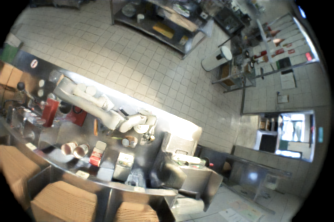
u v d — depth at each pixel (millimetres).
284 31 1369
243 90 2830
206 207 455
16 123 279
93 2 1382
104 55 1511
